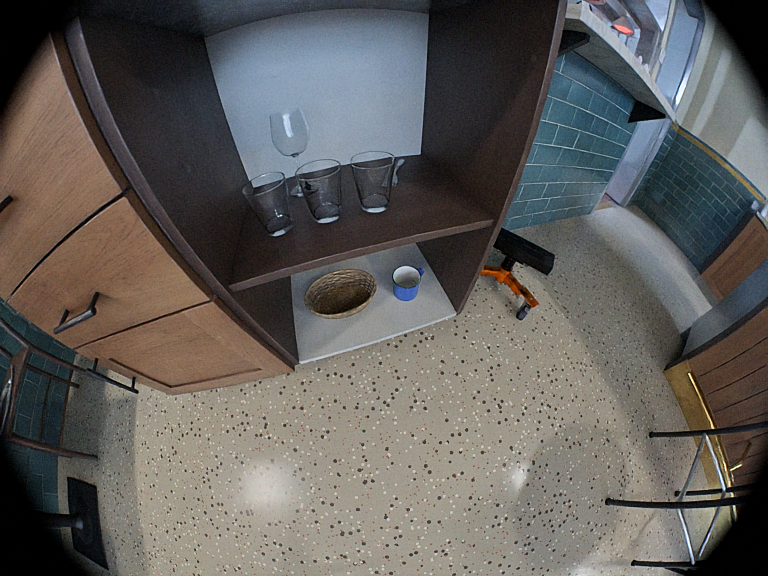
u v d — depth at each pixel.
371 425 0.571
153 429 0.459
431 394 0.626
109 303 0.181
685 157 0.794
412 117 0.506
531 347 0.702
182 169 0.204
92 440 0.316
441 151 0.495
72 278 0.121
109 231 0.129
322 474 0.475
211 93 0.268
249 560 0.265
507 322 0.771
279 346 0.475
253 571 0.242
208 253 0.261
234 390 0.610
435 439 0.541
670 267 0.964
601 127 0.667
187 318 0.276
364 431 0.560
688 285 0.841
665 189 1.147
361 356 0.707
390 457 0.513
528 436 0.515
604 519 0.267
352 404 0.610
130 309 0.209
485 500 0.413
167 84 0.141
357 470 0.488
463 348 0.717
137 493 0.280
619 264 0.967
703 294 0.768
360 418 0.584
